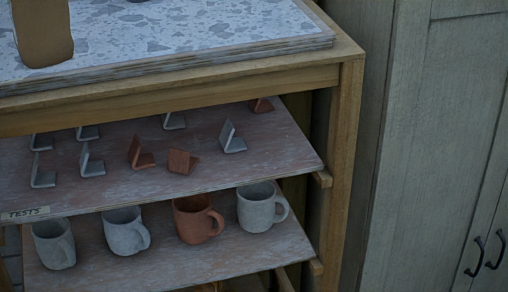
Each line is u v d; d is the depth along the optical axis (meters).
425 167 1.361
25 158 1.146
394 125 1.254
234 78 0.974
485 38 1.230
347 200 1.178
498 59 1.271
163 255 1.262
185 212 1.240
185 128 1.247
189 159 1.147
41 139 1.192
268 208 1.294
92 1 1.137
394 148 1.287
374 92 1.265
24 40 0.876
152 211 1.381
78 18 1.069
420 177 1.373
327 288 1.300
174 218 1.276
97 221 1.345
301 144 1.204
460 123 1.328
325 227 1.216
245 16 1.075
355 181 1.430
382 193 1.346
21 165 1.126
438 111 1.287
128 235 1.220
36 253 1.246
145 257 1.255
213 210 1.263
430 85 1.243
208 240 1.305
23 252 1.246
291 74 1.004
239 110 1.307
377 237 1.418
